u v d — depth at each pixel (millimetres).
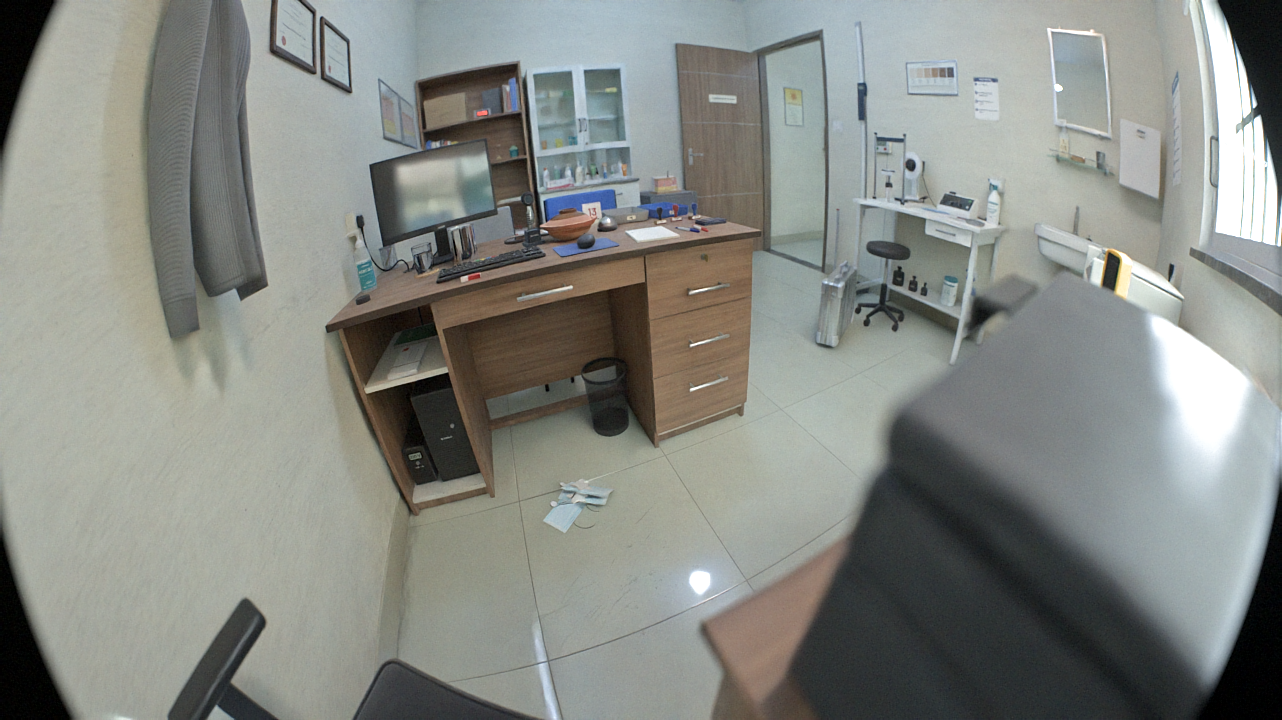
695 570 1009
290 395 650
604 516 1225
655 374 1364
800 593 215
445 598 932
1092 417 58
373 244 1393
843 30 2255
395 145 1819
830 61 2513
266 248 597
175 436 262
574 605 935
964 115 1592
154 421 219
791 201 4333
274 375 594
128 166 144
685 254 1244
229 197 332
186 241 265
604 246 1204
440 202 1321
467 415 1187
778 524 1109
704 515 1190
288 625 398
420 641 793
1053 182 1127
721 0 3151
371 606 738
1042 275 1344
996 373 91
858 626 107
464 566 1043
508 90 2671
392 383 1052
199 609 203
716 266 1303
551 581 1007
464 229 1232
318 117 847
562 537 1154
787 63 3661
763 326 2420
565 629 868
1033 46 921
